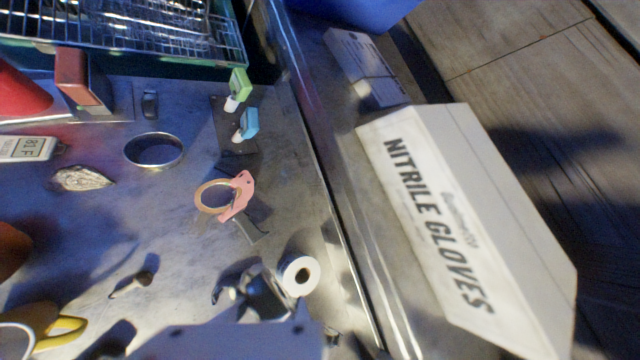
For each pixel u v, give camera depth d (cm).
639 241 23.2
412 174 15.7
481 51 32.5
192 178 49.9
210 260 45.1
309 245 57.4
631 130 22.7
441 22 36.6
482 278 13.2
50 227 35.9
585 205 26.0
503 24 30.0
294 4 22.6
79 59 36.4
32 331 25.5
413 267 16.3
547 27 26.6
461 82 35.3
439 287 15.8
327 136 16.8
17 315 26.4
